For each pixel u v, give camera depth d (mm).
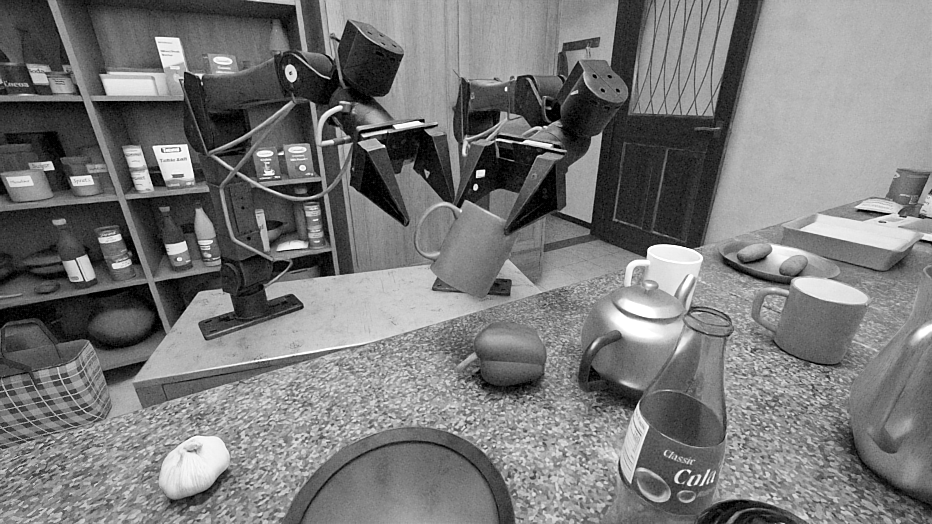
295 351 716
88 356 1468
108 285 1553
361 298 904
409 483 336
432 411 434
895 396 295
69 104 1587
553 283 2672
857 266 805
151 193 1521
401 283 977
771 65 2265
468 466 351
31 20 1465
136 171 1486
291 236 2099
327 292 932
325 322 808
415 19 1676
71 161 1410
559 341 559
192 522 321
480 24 1823
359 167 460
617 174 3161
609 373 432
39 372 1340
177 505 334
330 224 1898
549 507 332
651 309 419
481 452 357
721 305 655
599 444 393
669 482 235
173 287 1908
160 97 1441
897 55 1833
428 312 845
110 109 1540
